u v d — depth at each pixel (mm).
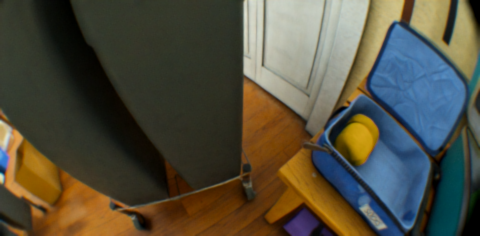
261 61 965
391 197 167
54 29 120
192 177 472
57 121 174
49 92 142
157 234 547
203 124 313
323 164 210
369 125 204
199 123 307
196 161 404
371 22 349
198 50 207
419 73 146
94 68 248
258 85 1124
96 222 536
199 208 634
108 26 138
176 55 199
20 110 112
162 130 289
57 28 126
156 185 469
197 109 280
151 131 284
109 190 370
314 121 776
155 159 535
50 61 126
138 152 394
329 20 498
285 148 804
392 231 107
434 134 128
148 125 271
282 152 791
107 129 269
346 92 570
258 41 894
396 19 266
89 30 131
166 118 270
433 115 129
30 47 87
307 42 645
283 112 957
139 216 546
